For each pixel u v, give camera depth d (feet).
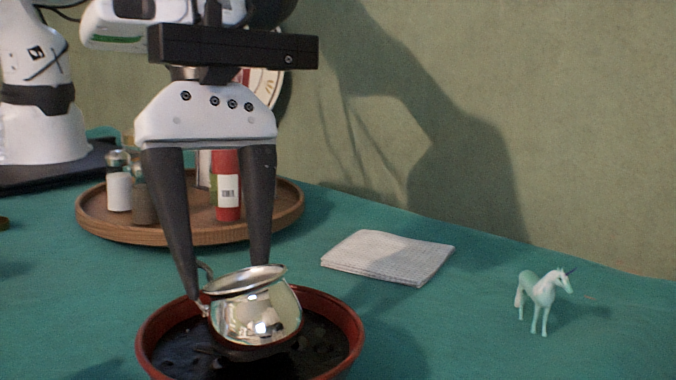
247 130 1.669
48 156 3.660
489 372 1.810
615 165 2.923
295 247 2.726
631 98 2.821
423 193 3.703
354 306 2.189
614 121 2.889
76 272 2.405
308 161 4.320
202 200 3.050
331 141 4.134
